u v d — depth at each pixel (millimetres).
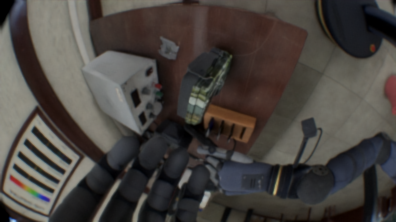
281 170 195
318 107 1023
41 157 244
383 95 463
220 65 206
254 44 214
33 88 184
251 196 3681
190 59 291
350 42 383
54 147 315
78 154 445
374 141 136
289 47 188
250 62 242
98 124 560
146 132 641
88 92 457
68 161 392
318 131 1189
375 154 122
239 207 5877
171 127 477
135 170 70
